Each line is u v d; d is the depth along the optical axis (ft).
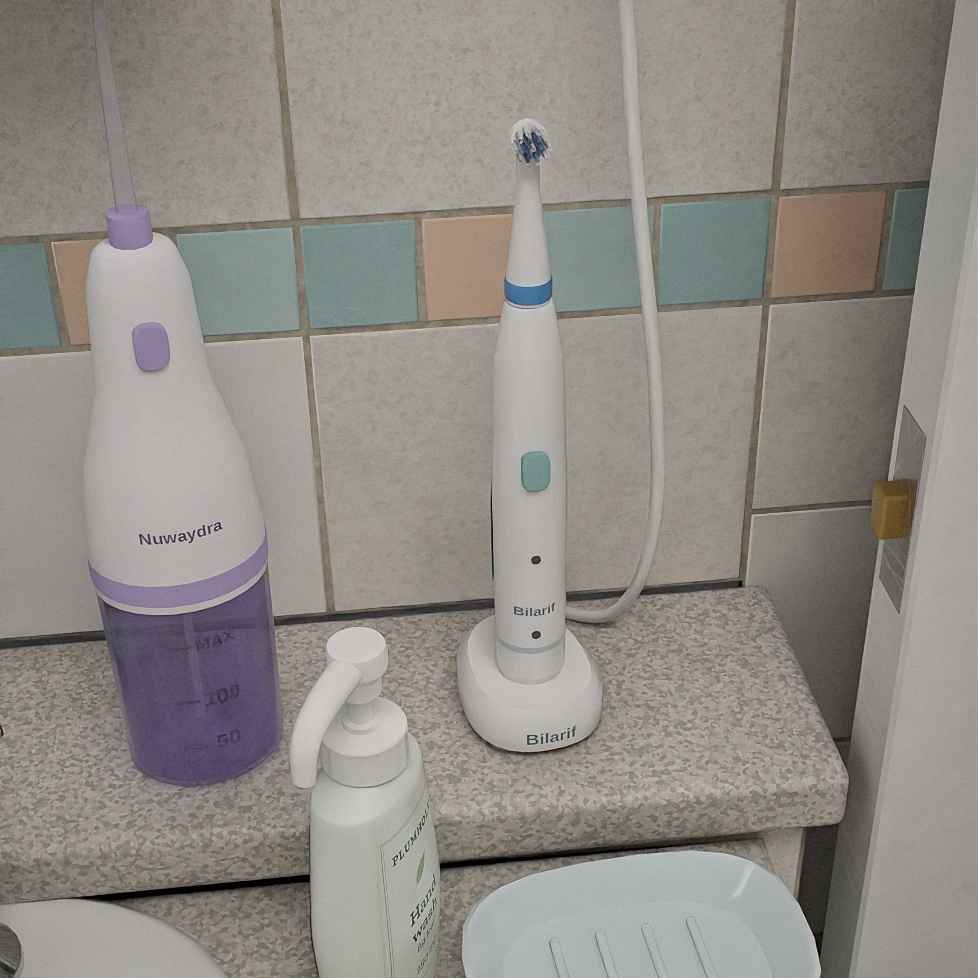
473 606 2.521
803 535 2.487
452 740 2.221
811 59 2.065
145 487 1.887
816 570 2.527
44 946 2.042
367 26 1.978
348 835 1.762
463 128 2.063
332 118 2.036
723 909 2.100
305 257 2.138
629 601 2.352
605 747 2.202
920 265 1.852
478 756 2.192
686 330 2.263
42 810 2.119
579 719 2.168
